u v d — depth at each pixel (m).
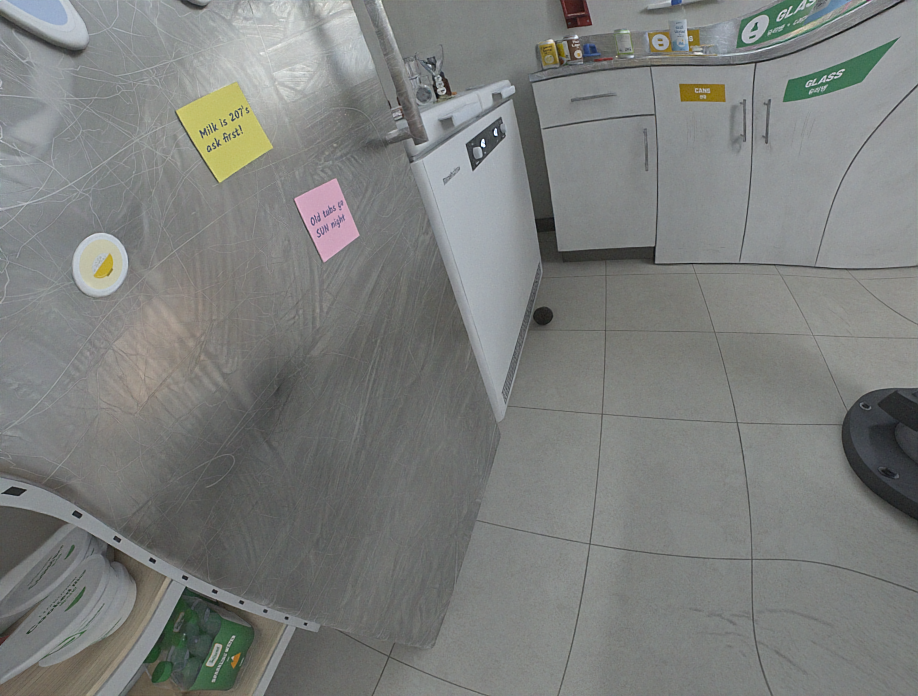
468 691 0.581
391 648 0.693
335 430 0.396
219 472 0.264
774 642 0.449
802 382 0.819
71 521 0.315
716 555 0.623
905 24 0.661
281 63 0.287
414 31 1.443
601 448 0.931
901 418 0.553
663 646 0.529
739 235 1.209
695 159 1.095
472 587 0.762
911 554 0.477
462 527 0.761
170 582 0.447
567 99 1.132
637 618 0.596
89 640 0.344
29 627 0.345
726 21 0.931
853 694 0.402
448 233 0.687
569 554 0.753
